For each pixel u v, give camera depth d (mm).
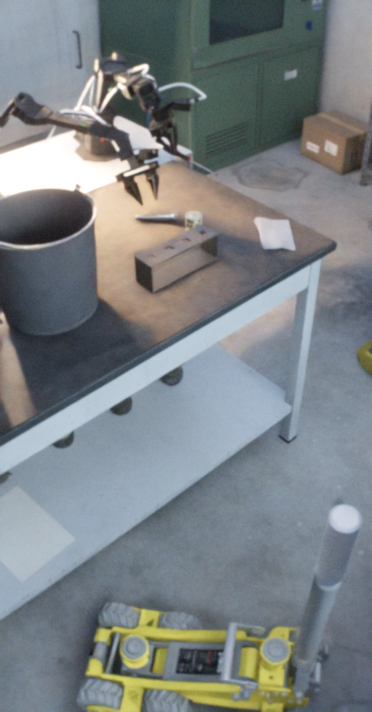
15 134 3144
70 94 3238
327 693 1820
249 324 3064
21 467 2200
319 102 4588
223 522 2274
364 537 2219
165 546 2203
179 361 1779
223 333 1857
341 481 2398
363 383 2774
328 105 4541
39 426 1526
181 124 3892
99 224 2042
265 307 1939
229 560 2162
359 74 4221
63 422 1578
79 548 1970
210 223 2042
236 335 3007
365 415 2639
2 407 1469
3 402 1480
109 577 2115
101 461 2221
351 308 3151
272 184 4072
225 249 1933
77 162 2418
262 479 2410
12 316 1638
